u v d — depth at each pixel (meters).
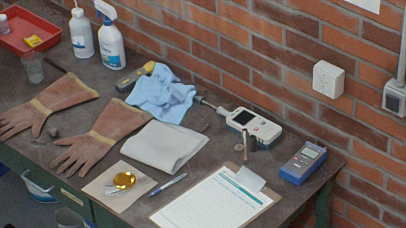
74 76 3.009
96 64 3.085
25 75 3.038
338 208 2.878
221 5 2.704
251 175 2.643
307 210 2.996
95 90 2.977
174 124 2.840
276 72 2.708
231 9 2.684
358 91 2.520
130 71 3.055
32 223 3.463
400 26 2.288
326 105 2.642
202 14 2.787
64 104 2.894
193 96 2.921
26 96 2.953
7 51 3.141
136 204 2.582
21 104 2.921
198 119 2.866
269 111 2.835
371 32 2.365
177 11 2.862
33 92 2.968
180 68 3.024
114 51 3.001
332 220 2.935
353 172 2.730
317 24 2.480
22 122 2.839
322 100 2.641
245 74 2.812
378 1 2.287
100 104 2.922
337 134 2.681
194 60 2.947
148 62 3.028
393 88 2.373
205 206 2.571
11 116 2.859
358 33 2.397
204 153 2.745
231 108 2.908
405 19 2.228
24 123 2.833
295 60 2.622
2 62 3.093
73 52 3.137
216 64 2.881
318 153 2.697
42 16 3.305
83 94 2.931
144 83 2.948
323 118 2.683
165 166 2.667
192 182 2.650
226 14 2.709
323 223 2.885
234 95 2.909
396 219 2.719
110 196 2.603
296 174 2.628
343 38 2.444
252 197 2.598
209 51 2.868
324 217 2.864
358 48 2.428
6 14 3.256
